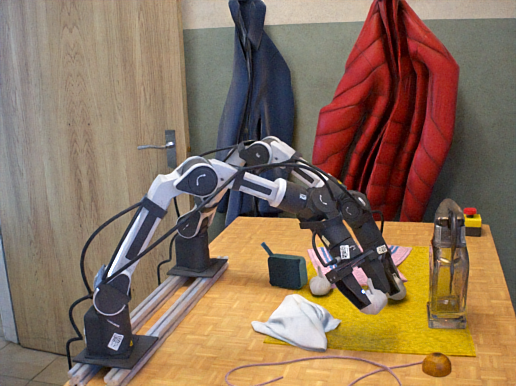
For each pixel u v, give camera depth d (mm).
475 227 1887
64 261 2703
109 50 2382
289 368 1186
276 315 1363
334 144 2220
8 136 2650
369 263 1242
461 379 1110
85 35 2403
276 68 2340
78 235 2642
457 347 1220
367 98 2182
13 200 2724
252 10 2231
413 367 1164
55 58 2475
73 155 2554
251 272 1691
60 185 2613
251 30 2246
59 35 2444
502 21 2138
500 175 2266
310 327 1266
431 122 2080
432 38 2046
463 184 2311
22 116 2599
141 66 2352
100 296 1137
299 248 1866
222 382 1145
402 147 2246
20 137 2629
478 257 1718
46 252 2727
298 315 1330
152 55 2325
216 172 1146
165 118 2368
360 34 2143
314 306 1361
